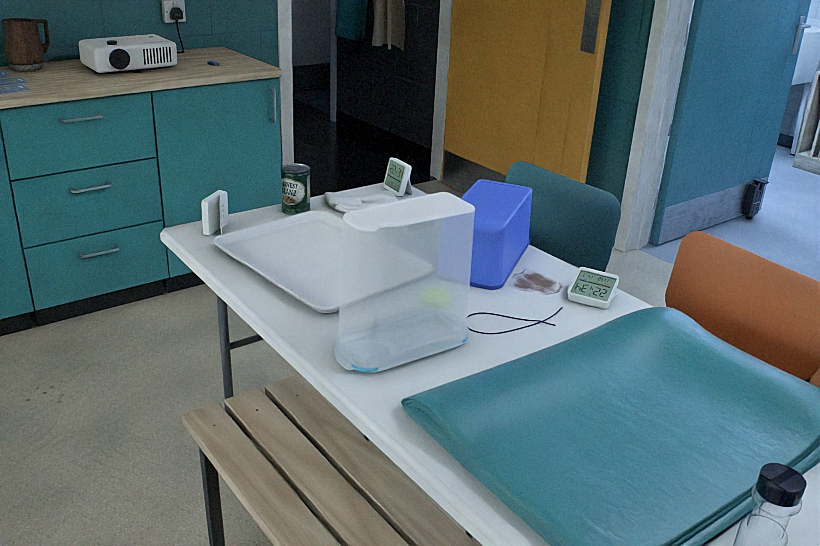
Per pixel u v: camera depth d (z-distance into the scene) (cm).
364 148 487.5
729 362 125.7
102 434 222.1
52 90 242.9
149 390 243.1
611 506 97.0
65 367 252.1
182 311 289.7
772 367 125.4
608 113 348.6
